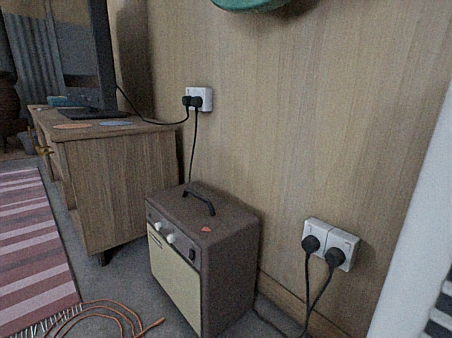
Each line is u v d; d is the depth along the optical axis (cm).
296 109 56.1
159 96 107.8
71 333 64.8
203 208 66.7
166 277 71.9
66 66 119.3
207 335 60.4
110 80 81.9
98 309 72.0
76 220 101.2
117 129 76.9
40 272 84.7
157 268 76.8
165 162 92.7
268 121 63.1
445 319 12.1
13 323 66.4
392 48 40.0
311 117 53.6
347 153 49.1
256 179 70.9
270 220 69.9
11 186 154.8
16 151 235.2
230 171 79.5
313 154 55.0
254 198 73.2
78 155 71.9
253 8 47.0
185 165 102.1
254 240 62.8
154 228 73.1
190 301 61.5
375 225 47.7
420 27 36.8
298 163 58.6
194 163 96.2
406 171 41.9
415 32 37.4
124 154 81.1
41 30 287.8
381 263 48.3
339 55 46.5
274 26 56.1
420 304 13.2
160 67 101.7
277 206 66.7
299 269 65.1
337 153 50.7
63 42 113.1
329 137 51.3
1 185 155.9
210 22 72.5
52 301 73.5
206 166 89.9
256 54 61.7
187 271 59.1
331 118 50.2
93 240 82.1
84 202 76.7
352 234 51.7
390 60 40.5
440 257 12.1
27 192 146.9
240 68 66.9
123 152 80.7
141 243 103.0
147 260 92.9
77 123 86.5
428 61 36.9
